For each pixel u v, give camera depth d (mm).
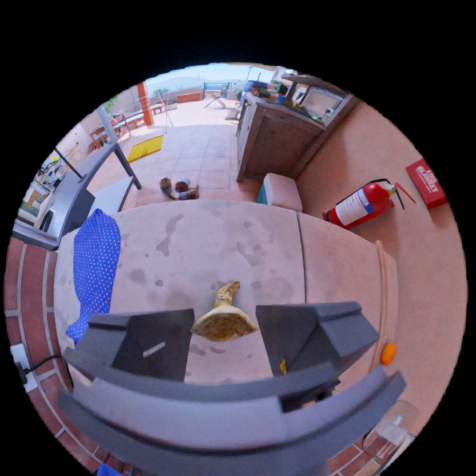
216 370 142
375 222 350
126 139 771
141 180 911
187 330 99
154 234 134
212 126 1048
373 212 284
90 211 609
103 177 785
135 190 904
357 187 374
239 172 921
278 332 72
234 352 145
